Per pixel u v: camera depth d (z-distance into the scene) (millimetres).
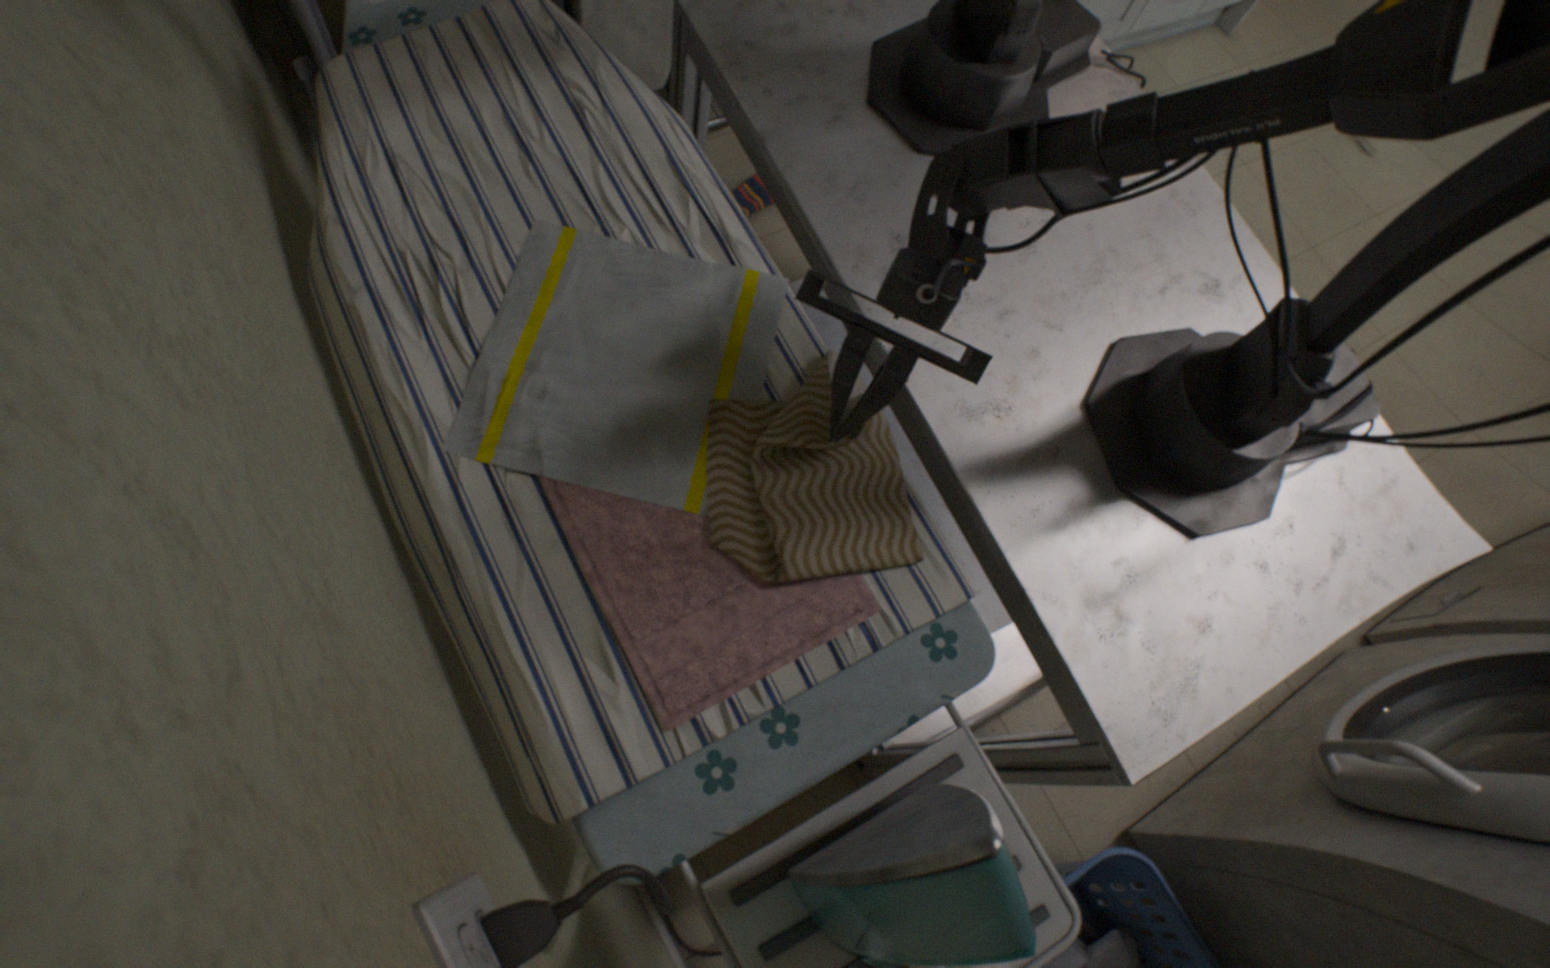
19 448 188
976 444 713
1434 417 1883
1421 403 1895
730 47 855
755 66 848
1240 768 1374
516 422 644
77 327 243
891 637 621
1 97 287
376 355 648
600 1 1426
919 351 585
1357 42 394
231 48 940
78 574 187
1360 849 948
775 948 542
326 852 253
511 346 669
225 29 965
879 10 904
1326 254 2040
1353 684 1409
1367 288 494
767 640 604
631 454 645
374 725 379
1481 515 1790
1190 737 638
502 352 665
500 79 777
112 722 174
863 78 860
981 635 631
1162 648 663
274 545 356
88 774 161
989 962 352
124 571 208
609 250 718
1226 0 2121
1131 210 836
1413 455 1834
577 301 694
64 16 401
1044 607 665
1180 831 1273
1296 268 2004
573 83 780
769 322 705
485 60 784
